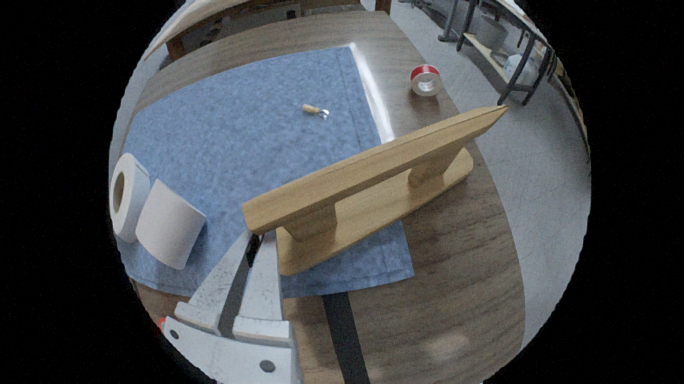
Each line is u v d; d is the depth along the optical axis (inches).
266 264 5.06
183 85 15.28
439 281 9.43
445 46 69.60
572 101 55.01
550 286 34.15
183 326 2.44
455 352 7.75
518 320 7.99
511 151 50.46
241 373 2.01
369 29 17.94
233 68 15.39
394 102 13.81
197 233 8.87
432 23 78.27
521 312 8.20
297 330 8.45
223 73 15.20
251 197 10.89
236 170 11.51
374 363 7.77
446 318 8.63
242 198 10.85
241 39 17.83
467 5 101.67
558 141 53.79
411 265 9.64
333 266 9.61
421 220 10.70
